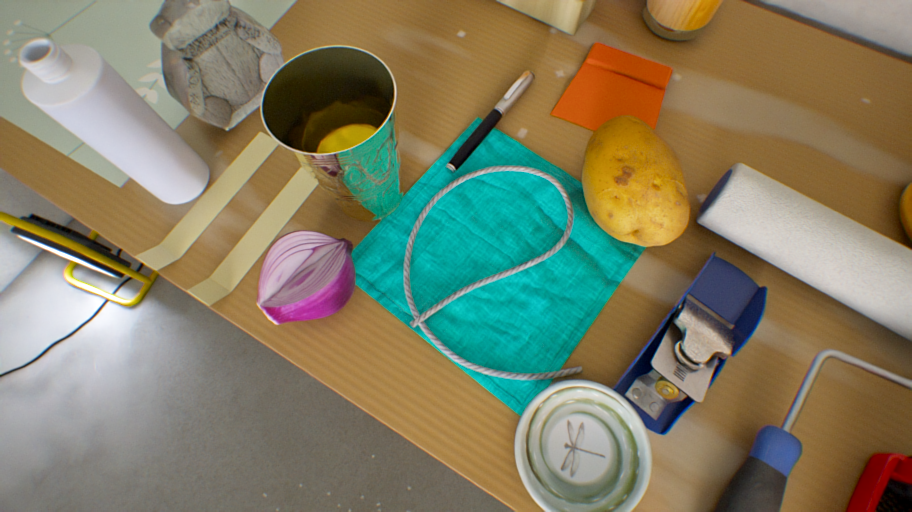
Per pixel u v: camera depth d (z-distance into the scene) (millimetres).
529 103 469
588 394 353
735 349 349
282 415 1091
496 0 517
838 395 364
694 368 334
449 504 1018
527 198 428
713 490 342
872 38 495
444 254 411
